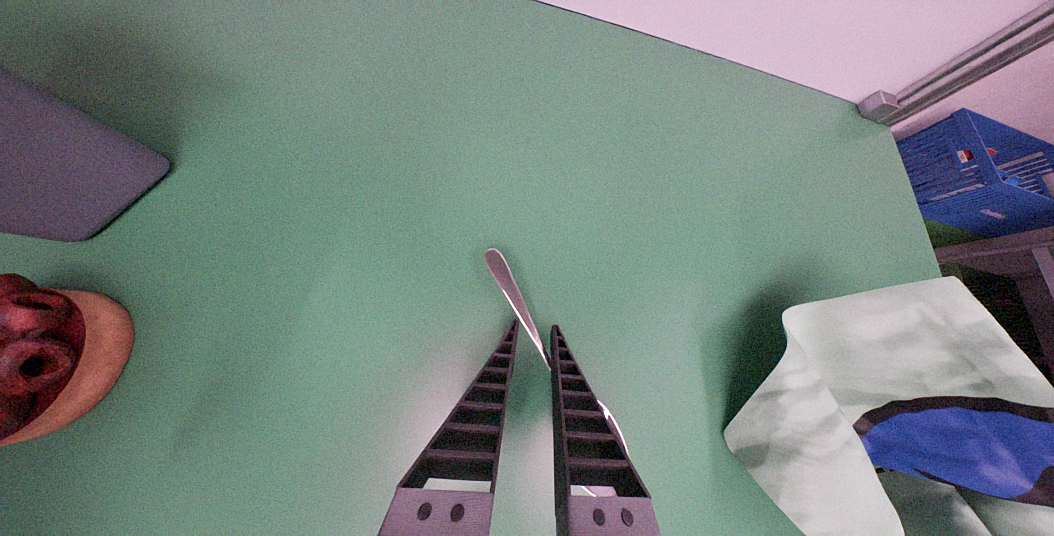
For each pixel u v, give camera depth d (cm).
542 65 28.1
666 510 16.9
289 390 15.8
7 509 12.1
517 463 16.5
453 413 11.0
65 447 13.3
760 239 25.2
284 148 20.7
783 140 30.4
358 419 15.9
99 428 13.8
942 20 25.4
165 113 20.1
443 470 10.1
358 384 16.5
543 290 20.3
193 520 13.3
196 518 13.3
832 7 26.6
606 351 19.6
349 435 15.6
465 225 21.0
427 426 16.4
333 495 14.6
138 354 15.1
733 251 24.2
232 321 16.5
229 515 13.6
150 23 22.5
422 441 16.1
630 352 19.8
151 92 20.5
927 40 27.2
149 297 16.1
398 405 16.5
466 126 24.0
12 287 12.4
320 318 17.4
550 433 17.3
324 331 17.2
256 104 21.5
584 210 23.1
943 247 127.5
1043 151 97.5
